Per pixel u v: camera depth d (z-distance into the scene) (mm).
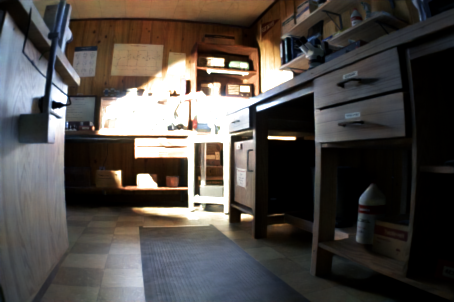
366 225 1177
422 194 776
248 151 2076
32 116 708
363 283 1119
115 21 3477
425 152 780
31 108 797
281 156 2111
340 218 1529
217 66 3566
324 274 1274
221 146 3864
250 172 2125
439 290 626
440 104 810
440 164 805
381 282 1099
